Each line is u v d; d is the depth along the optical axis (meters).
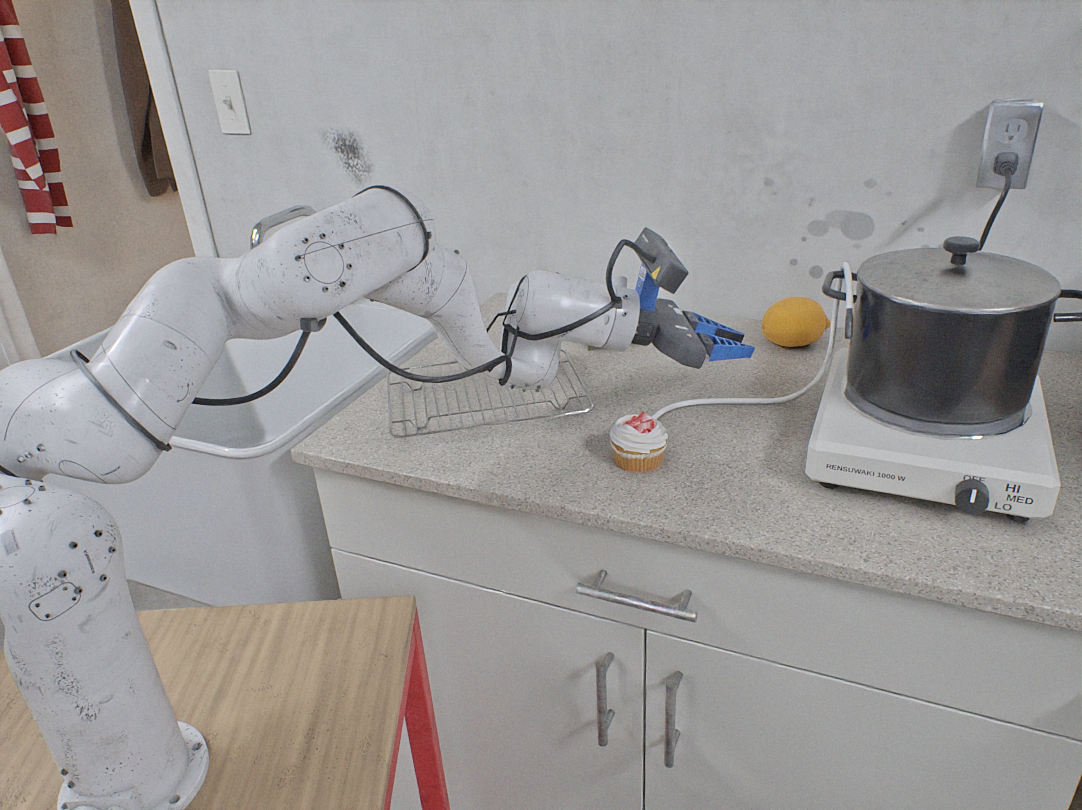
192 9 1.488
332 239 0.719
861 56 1.093
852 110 1.127
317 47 1.419
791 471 0.911
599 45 1.225
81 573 0.592
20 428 0.640
